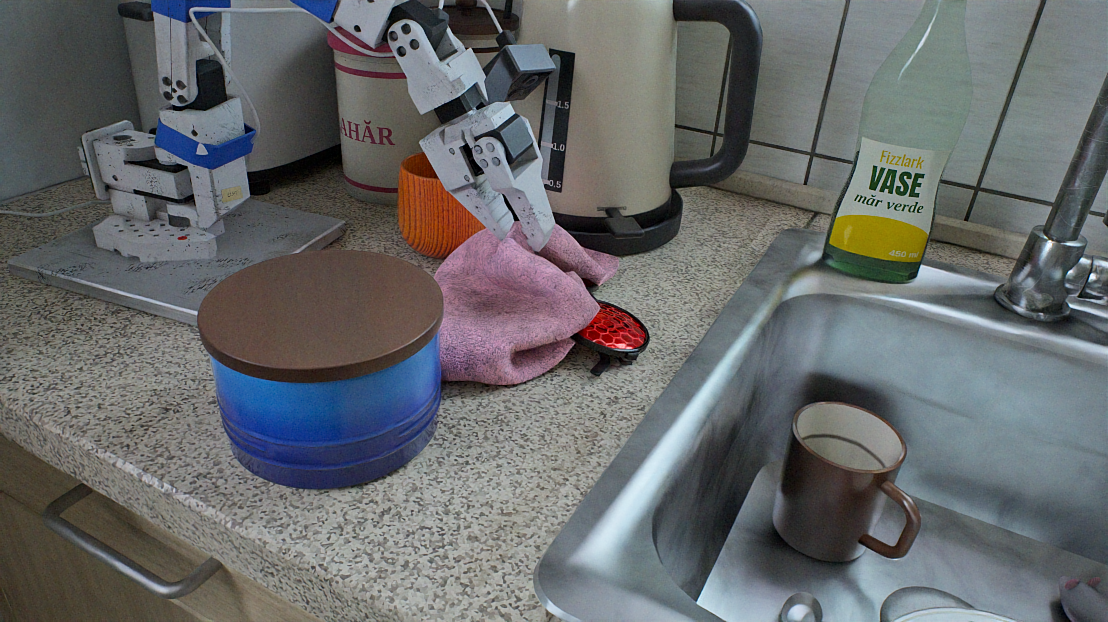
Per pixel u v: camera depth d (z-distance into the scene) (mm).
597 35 590
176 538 515
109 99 742
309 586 369
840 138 747
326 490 404
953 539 621
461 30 750
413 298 419
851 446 619
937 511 638
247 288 417
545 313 506
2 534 682
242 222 645
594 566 368
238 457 410
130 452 420
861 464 618
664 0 600
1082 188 564
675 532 455
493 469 426
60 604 689
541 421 464
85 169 597
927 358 608
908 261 629
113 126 592
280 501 396
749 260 671
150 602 585
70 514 586
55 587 675
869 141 601
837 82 727
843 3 697
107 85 736
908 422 635
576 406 479
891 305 610
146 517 424
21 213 656
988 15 649
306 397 369
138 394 463
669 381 508
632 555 375
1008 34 648
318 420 377
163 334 519
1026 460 602
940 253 708
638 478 422
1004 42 652
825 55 722
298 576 370
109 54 729
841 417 613
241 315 393
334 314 400
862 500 555
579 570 366
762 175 794
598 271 575
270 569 381
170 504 403
